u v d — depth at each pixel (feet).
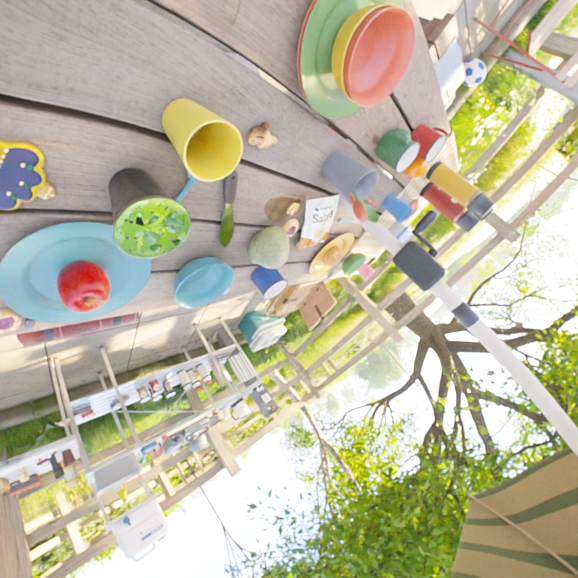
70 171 0.863
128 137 0.913
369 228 2.110
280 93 1.160
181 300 1.785
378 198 2.851
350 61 0.944
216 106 1.034
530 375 1.487
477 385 8.711
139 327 5.976
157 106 0.891
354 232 3.210
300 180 1.957
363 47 1.086
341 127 1.600
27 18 0.479
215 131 1.001
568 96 4.946
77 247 1.107
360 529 8.162
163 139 1.026
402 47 1.072
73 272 1.085
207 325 8.245
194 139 1.066
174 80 0.852
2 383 4.217
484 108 7.383
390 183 2.733
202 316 7.566
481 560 2.614
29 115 0.639
